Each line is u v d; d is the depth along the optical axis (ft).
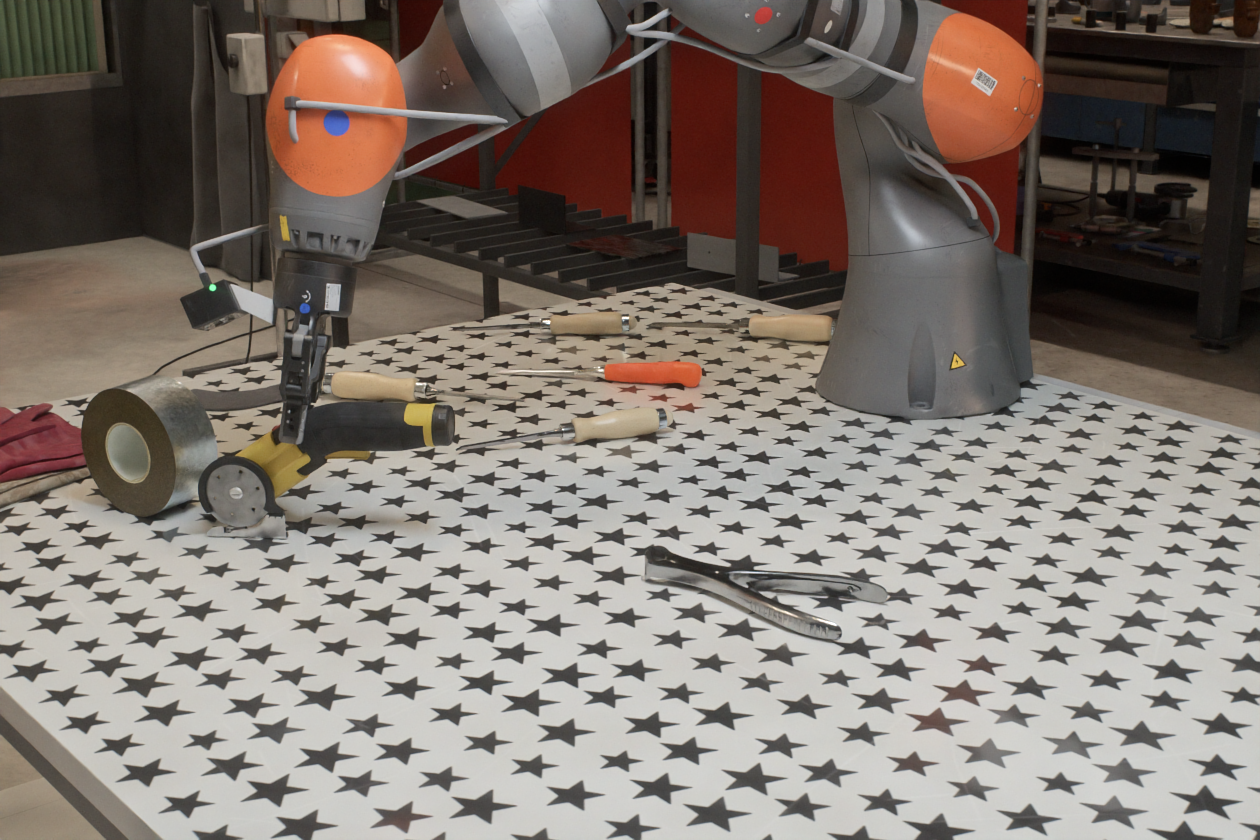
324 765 4.263
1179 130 24.765
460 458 6.420
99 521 5.853
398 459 6.418
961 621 5.012
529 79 5.541
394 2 19.870
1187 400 14.957
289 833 3.968
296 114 5.425
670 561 5.288
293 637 4.964
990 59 6.392
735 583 5.137
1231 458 6.317
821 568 5.395
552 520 5.811
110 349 16.935
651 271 13.707
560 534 5.691
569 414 6.908
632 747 4.330
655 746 4.333
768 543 5.595
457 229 15.504
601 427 6.549
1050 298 18.400
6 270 20.258
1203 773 4.174
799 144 15.343
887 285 6.801
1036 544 5.559
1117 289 18.739
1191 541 5.568
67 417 6.950
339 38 5.473
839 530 5.694
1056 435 6.588
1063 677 4.666
